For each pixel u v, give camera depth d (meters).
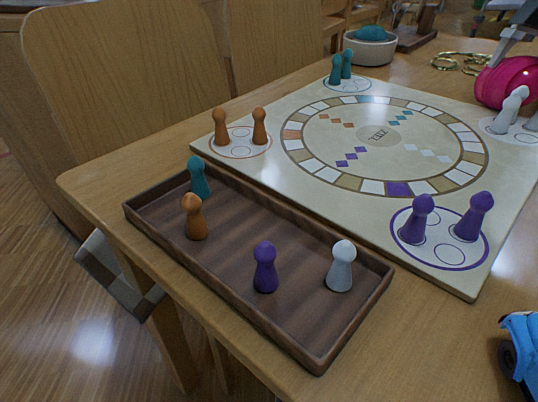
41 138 1.038
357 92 0.694
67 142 0.726
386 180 0.469
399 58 0.882
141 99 0.827
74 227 1.262
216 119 0.512
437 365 0.291
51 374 1.013
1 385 1.006
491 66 0.603
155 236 0.386
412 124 0.589
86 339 1.086
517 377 0.269
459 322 0.321
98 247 0.690
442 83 0.755
